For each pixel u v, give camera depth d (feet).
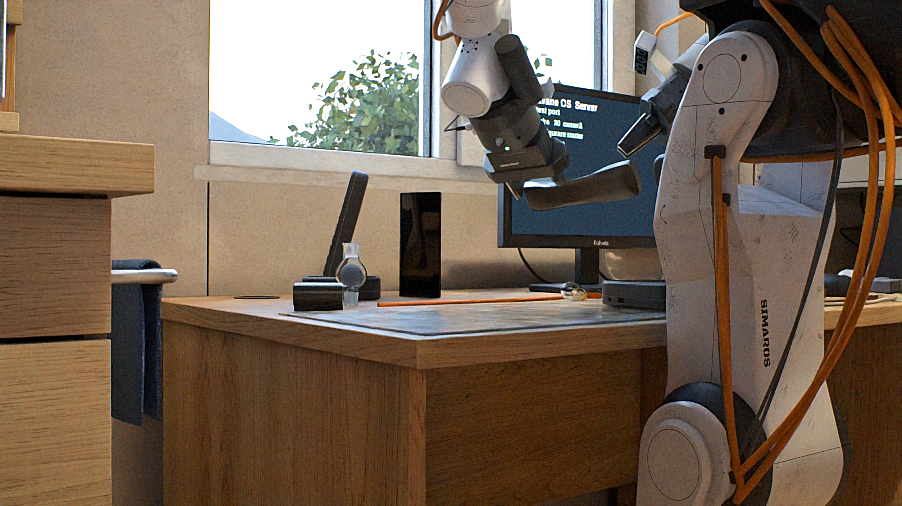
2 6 2.730
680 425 2.657
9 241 2.039
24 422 2.061
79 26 4.032
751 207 2.720
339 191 4.866
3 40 2.739
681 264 2.836
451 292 4.936
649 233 5.329
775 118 2.507
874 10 2.246
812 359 2.758
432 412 4.839
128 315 2.649
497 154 4.070
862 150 2.431
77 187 2.031
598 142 5.059
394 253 5.086
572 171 4.935
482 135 3.921
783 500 2.617
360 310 3.383
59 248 2.107
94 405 2.158
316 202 4.781
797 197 2.951
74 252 2.128
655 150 5.357
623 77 6.727
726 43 2.555
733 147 2.573
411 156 5.663
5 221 2.034
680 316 2.872
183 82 4.332
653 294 3.484
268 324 3.132
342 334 2.726
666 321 2.930
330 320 2.930
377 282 4.167
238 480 3.493
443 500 4.889
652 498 2.744
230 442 3.554
